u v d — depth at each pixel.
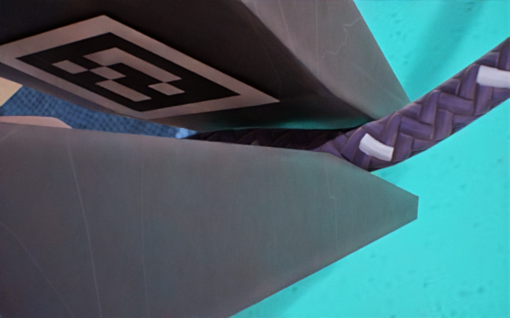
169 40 0.062
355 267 0.104
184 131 0.144
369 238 0.071
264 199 0.058
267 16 0.058
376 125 0.071
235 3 0.056
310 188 0.063
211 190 0.053
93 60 0.067
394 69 0.114
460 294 0.098
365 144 0.071
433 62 0.112
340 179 0.067
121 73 0.068
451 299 0.098
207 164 0.053
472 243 0.100
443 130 0.068
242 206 0.056
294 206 0.061
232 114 0.074
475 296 0.097
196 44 0.062
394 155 0.070
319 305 0.105
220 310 0.054
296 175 0.061
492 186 0.102
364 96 0.070
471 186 0.103
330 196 0.065
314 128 0.076
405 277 0.101
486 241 0.099
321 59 0.064
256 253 0.058
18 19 0.063
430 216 0.103
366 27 0.070
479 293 0.097
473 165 0.104
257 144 0.075
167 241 0.050
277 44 0.060
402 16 0.117
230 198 0.055
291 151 0.061
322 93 0.066
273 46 0.060
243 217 0.056
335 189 0.066
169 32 0.061
